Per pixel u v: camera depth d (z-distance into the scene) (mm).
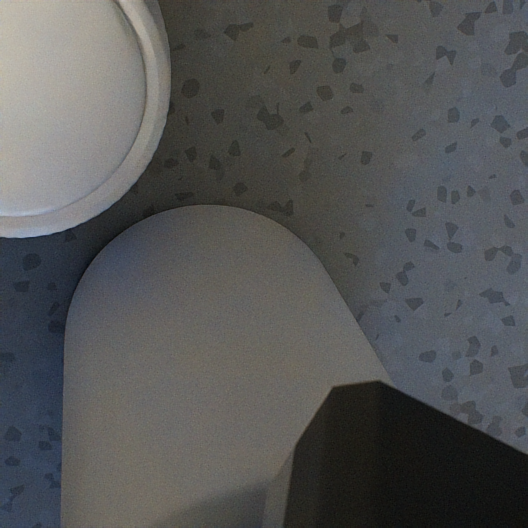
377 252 182
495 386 188
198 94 175
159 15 153
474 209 182
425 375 186
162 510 101
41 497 185
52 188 144
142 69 143
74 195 145
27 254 177
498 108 179
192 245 159
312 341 130
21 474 184
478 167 180
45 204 145
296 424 109
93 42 141
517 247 183
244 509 99
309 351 127
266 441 106
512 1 176
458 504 80
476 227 182
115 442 119
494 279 184
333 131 178
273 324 132
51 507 185
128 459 114
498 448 89
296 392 116
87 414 132
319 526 74
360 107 177
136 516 103
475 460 86
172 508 101
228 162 177
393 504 76
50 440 183
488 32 177
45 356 180
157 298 145
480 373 187
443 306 184
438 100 178
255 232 166
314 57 175
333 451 81
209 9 173
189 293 143
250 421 110
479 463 86
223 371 121
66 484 128
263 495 99
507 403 188
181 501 101
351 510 75
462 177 181
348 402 87
